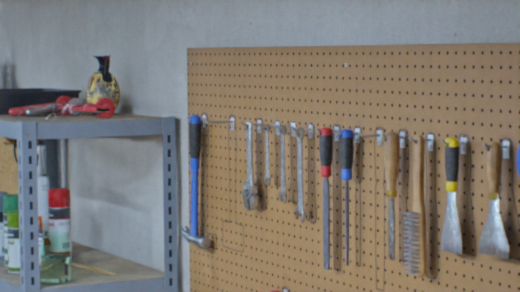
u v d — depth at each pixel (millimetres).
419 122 2499
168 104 3539
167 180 3456
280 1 2989
